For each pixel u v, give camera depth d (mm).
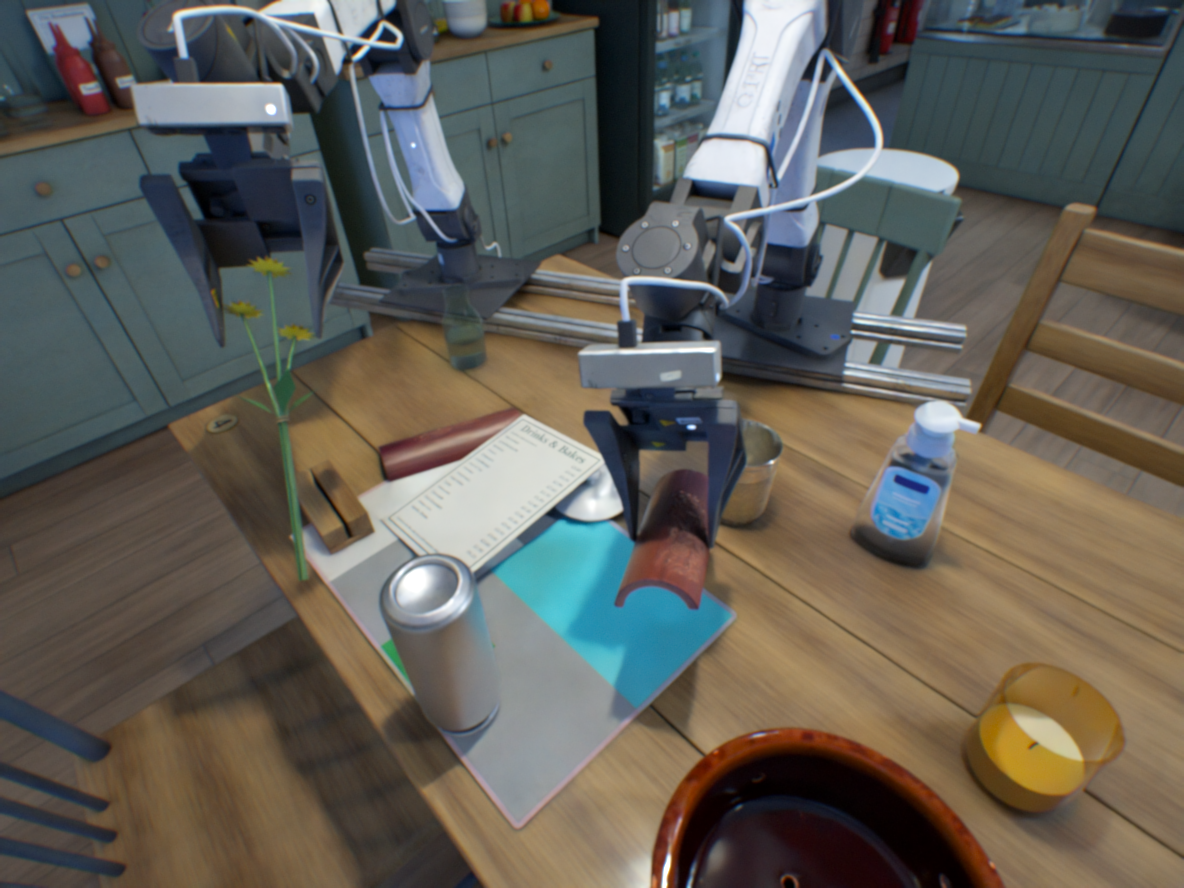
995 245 2777
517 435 764
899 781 386
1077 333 929
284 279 2119
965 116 3155
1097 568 607
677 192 532
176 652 1465
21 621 1558
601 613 598
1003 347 1002
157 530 1765
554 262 1184
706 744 504
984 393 1047
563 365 923
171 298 1919
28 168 1574
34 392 1794
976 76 3046
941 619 576
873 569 621
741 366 873
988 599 588
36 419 1826
